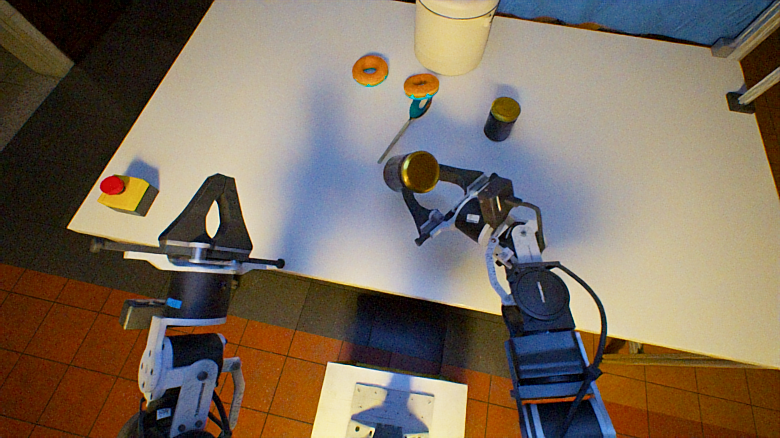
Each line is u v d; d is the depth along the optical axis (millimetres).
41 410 1176
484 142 813
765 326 655
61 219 1462
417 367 1262
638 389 1251
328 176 764
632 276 688
